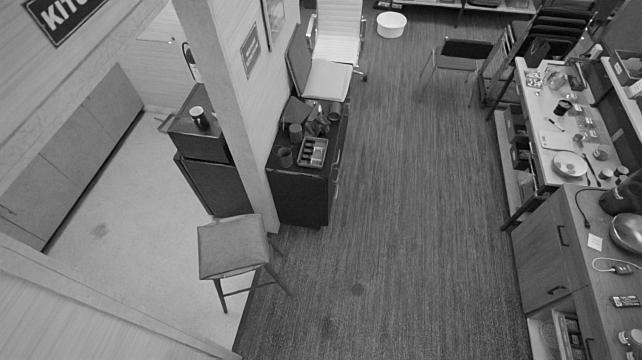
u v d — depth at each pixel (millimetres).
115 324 943
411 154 3260
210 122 1997
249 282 2544
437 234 2769
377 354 2260
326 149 2252
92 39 734
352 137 3390
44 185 2540
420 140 3364
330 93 2545
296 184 2261
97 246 2717
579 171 2158
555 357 2012
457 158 3230
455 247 2702
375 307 2436
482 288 2512
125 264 2629
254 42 1678
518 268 2475
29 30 600
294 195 2391
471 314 2406
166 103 3452
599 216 1939
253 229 1950
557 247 2045
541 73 2781
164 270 2600
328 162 2188
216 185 2368
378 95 3752
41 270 678
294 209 2572
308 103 2511
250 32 1608
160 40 2797
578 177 2171
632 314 1628
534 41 2740
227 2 1337
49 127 652
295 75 2386
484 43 2953
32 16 599
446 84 3857
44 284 689
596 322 1649
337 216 2869
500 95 3217
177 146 2069
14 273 624
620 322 1607
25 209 2420
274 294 2492
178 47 2825
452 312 2414
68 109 687
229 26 1385
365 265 2618
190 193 3008
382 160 3219
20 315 660
